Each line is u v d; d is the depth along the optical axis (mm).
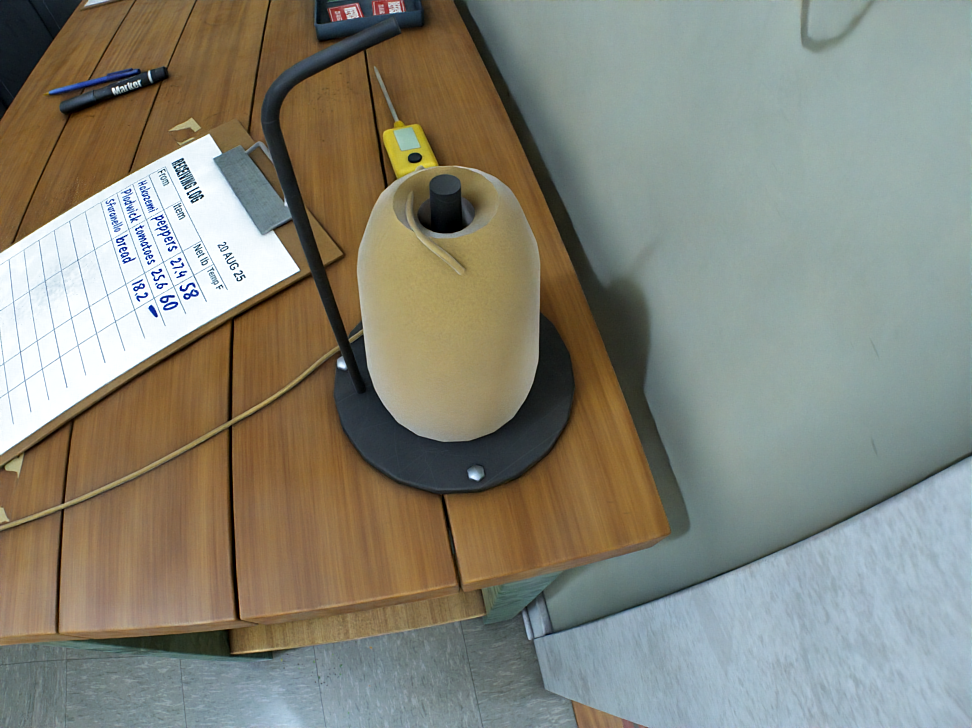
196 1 643
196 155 432
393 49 526
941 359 129
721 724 259
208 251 373
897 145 129
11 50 1098
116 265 368
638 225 325
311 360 333
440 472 290
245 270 363
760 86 184
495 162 427
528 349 256
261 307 353
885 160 135
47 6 1038
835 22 137
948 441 130
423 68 504
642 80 275
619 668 451
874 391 160
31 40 1094
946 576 115
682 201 267
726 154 220
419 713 941
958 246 117
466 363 230
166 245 377
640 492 291
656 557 386
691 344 289
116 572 262
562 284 363
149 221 391
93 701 905
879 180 140
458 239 193
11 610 246
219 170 420
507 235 201
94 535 272
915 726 127
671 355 315
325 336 342
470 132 448
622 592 478
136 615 251
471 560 273
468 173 212
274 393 321
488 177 213
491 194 207
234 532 279
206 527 278
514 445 298
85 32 618
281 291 360
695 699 293
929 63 112
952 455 129
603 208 374
